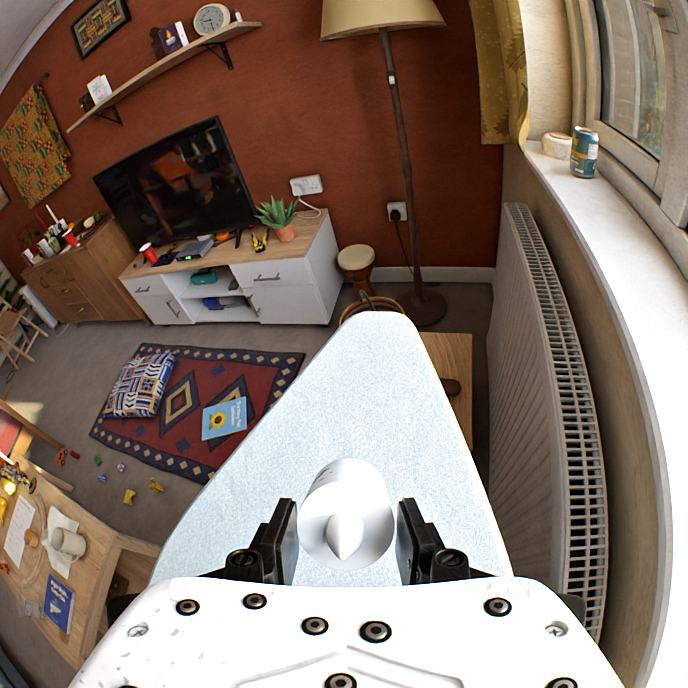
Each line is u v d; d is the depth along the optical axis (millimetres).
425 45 848
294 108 1165
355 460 186
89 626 544
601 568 263
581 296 521
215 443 1387
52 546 667
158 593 52
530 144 726
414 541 98
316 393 377
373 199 1464
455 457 292
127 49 903
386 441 320
